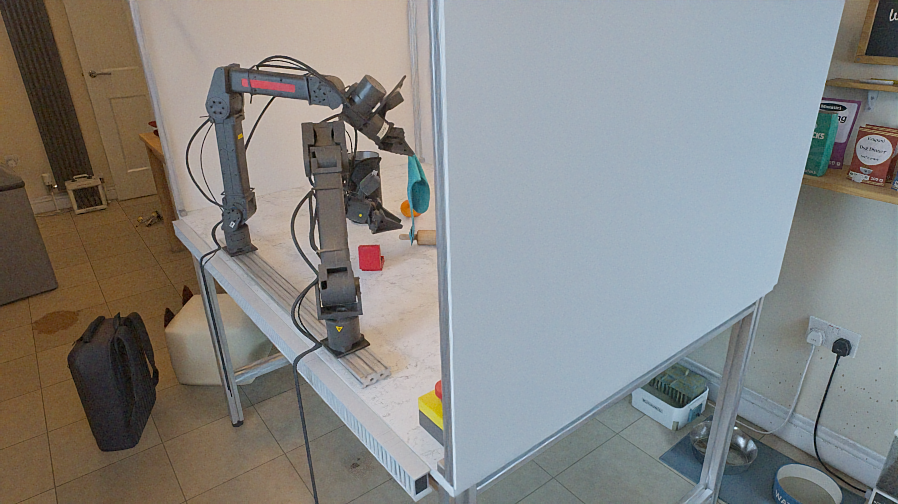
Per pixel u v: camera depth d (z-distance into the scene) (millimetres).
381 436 876
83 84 4249
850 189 1453
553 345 809
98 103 4240
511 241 683
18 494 1852
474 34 554
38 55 3978
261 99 1849
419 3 2046
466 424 741
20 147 4140
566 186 715
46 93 4074
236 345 2233
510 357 755
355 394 970
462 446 750
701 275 1037
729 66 869
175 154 1740
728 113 913
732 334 1363
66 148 4252
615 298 874
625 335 930
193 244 1579
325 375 1020
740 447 1962
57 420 2177
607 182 767
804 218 1771
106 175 4529
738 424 2082
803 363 1895
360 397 963
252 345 2287
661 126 805
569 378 864
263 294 1297
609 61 692
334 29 1927
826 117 1486
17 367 2499
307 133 1124
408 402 943
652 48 736
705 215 973
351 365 1007
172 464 1959
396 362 1047
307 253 1500
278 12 1797
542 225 710
